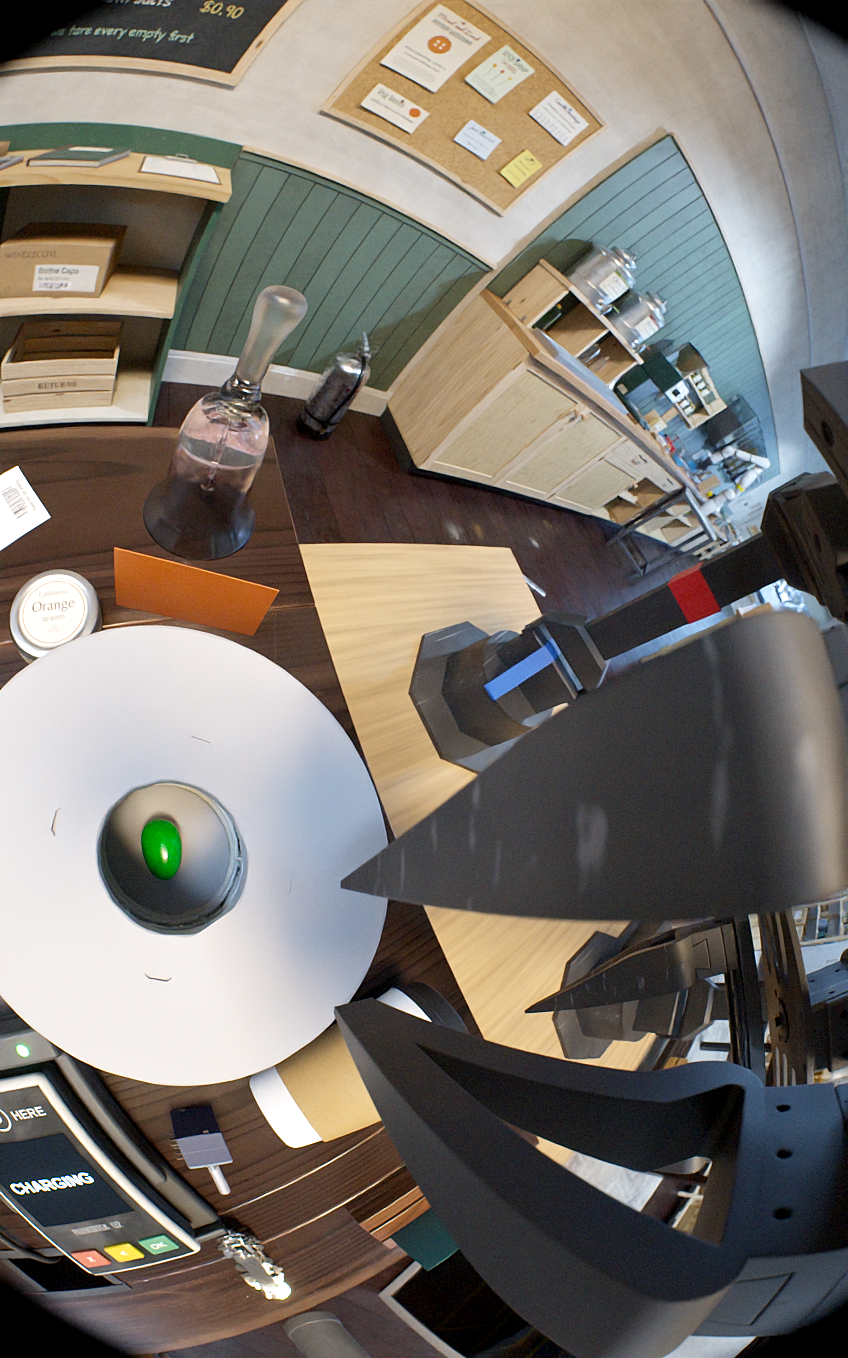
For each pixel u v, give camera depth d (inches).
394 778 17.00
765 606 84.76
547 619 16.67
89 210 15.66
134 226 21.58
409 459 73.45
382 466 72.67
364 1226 3.69
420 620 21.19
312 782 5.29
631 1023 15.69
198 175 15.99
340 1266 2.83
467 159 27.83
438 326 59.82
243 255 34.21
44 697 3.42
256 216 29.06
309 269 40.78
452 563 24.53
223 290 38.31
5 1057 2.07
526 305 52.71
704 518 111.23
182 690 4.60
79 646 3.87
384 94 15.76
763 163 19.96
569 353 60.70
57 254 14.93
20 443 6.19
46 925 2.58
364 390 70.11
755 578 11.08
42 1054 2.57
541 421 69.36
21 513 6.07
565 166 29.59
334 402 57.41
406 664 19.60
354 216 34.17
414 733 18.46
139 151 12.09
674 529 179.15
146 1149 2.94
